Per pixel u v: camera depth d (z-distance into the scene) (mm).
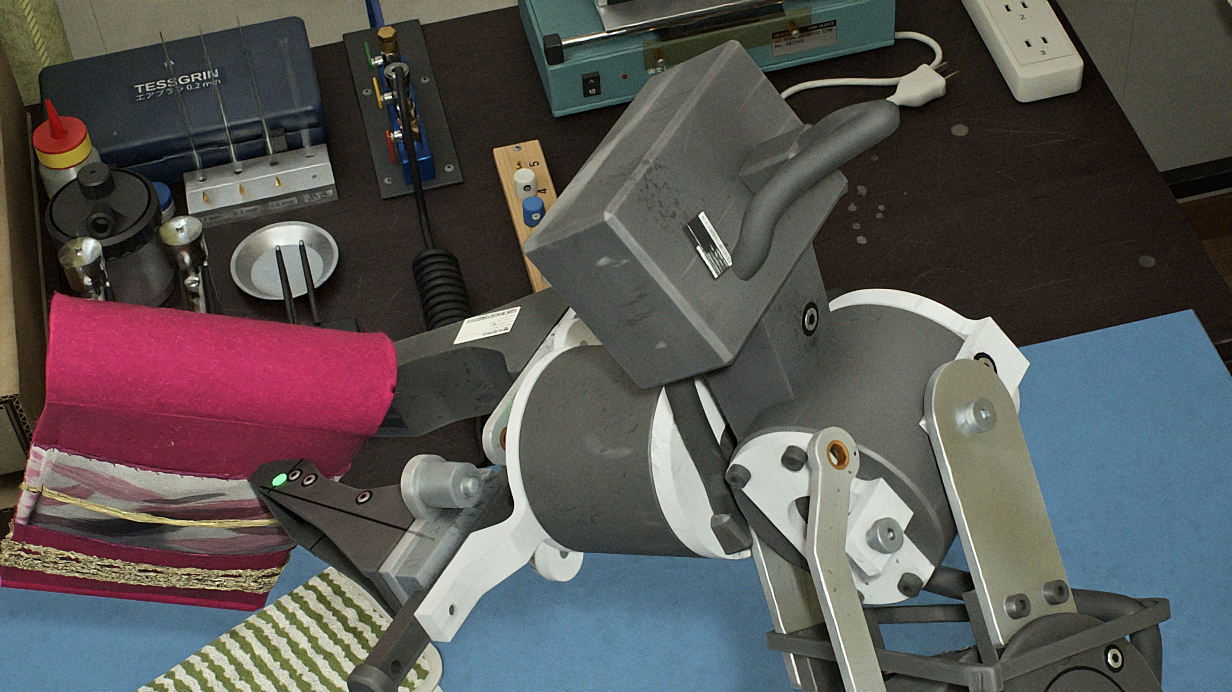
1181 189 2156
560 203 498
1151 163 1533
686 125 491
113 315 603
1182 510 1129
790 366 513
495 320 645
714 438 537
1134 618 513
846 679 481
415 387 656
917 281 1473
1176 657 1070
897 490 505
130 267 1515
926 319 527
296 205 1559
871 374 516
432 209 1551
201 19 1810
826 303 525
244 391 609
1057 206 1511
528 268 1490
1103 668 507
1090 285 1460
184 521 679
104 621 1128
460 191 1561
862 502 502
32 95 1701
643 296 483
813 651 536
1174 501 1133
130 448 633
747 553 564
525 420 573
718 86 500
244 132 1565
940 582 557
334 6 1832
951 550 1122
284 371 612
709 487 544
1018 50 1583
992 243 1492
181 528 688
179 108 1511
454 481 571
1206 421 1167
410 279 1506
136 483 653
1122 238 1487
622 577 1124
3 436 1336
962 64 1616
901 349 521
